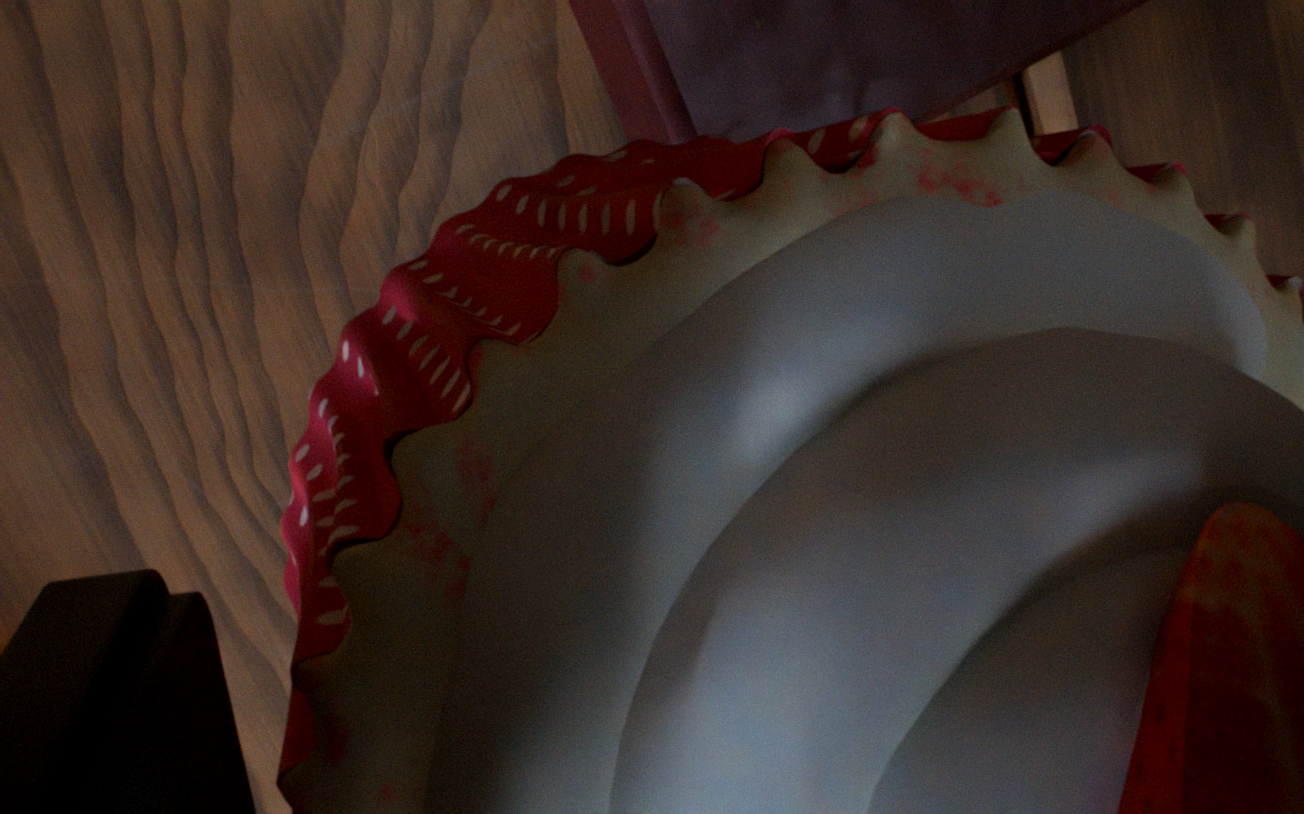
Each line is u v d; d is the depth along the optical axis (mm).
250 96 172
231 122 172
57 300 171
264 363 182
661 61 168
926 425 81
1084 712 76
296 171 176
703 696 79
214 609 189
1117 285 92
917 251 87
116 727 69
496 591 84
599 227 100
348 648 86
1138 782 75
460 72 180
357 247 182
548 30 182
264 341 181
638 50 168
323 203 179
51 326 172
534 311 92
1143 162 217
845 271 86
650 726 81
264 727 196
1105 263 92
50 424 175
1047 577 80
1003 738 76
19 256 168
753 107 173
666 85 170
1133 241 93
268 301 180
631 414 84
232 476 185
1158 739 74
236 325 179
